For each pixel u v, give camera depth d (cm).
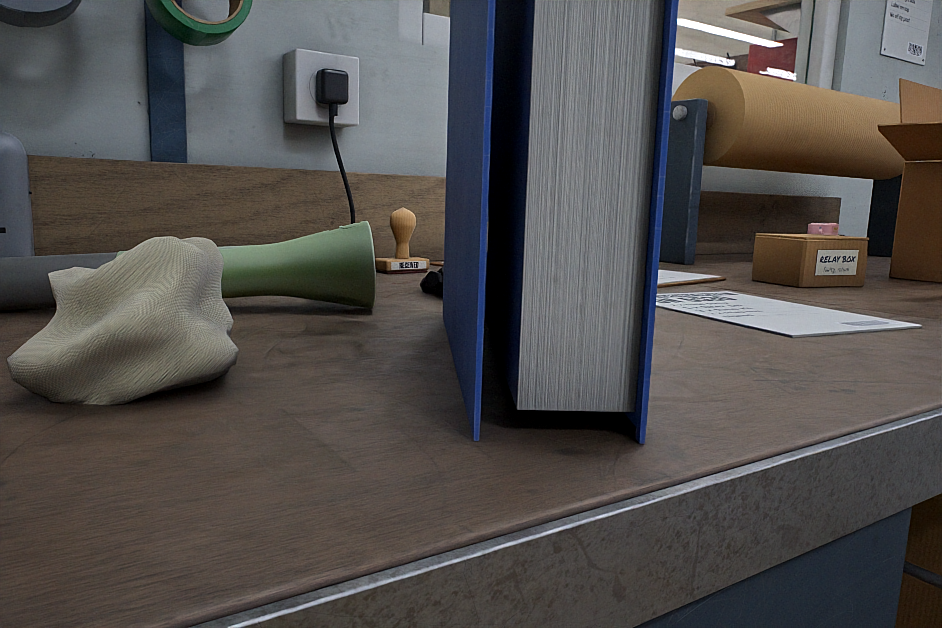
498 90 41.2
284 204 88.9
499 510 21.1
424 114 101.3
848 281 86.1
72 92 77.2
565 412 31.1
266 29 87.5
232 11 77.5
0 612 15.2
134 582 16.6
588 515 21.4
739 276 94.9
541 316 27.0
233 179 84.9
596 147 26.0
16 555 17.6
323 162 94.1
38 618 15.1
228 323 34.9
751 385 36.9
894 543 35.4
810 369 41.0
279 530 19.4
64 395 29.6
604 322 27.2
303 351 41.3
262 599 16.3
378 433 27.5
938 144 90.0
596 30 25.4
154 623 15.1
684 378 37.9
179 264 30.9
